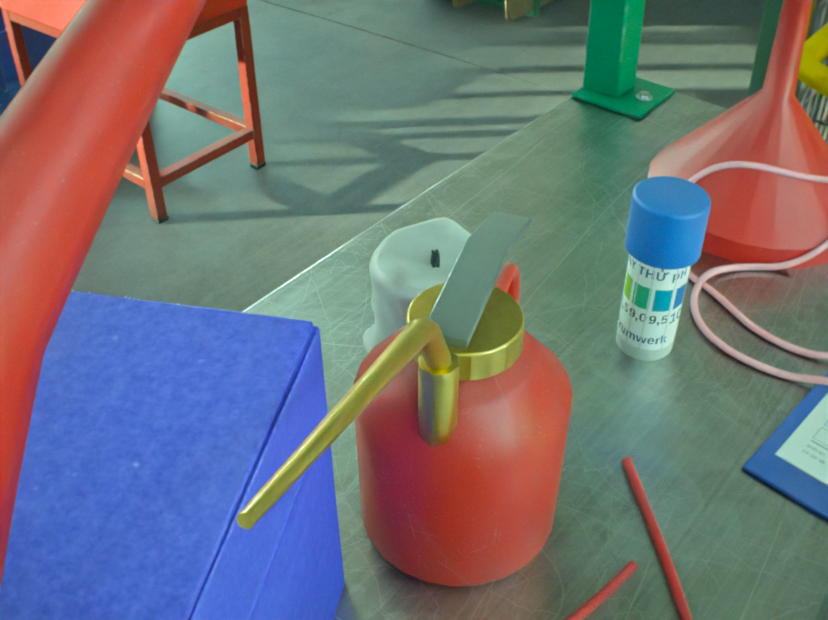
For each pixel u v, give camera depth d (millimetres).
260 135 2348
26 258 148
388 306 481
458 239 507
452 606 402
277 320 316
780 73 578
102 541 243
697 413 491
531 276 591
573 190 673
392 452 364
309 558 341
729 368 519
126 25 169
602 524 435
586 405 499
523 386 363
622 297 523
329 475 357
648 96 780
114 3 170
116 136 165
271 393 288
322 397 332
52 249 152
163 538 244
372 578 415
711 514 437
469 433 355
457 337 337
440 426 350
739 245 590
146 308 323
